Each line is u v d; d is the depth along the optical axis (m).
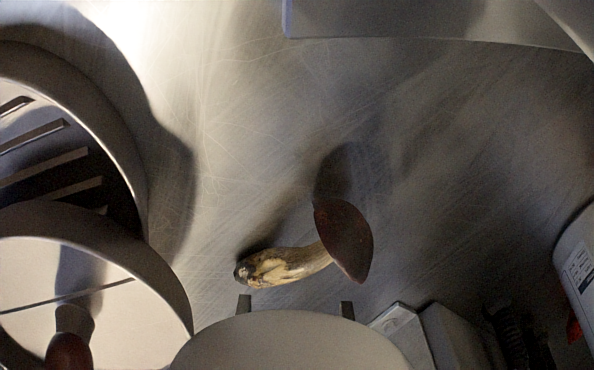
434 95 0.157
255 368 0.083
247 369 0.083
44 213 0.118
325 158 0.166
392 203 0.192
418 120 0.164
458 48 0.146
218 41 0.126
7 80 0.091
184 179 0.156
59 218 0.119
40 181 0.137
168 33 0.120
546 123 0.183
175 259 0.183
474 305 0.290
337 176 0.173
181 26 0.119
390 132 0.165
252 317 0.101
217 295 0.207
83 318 0.149
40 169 0.132
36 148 0.128
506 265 0.264
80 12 0.106
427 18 0.125
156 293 0.134
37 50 0.105
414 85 0.153
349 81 0.146
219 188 0.163
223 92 0.137
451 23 0.127
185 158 0.151
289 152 0.160
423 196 0.194
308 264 0.168
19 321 0.149
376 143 0.167
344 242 0.154
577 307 0.241
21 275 0.136
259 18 0.124
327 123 0.155
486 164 0.191
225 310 0.217
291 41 0.131
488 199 0.209
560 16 0.072
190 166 0.153
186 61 0.127
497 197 0.210
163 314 0.160
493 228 0.229
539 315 0.362
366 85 0.148
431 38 0.141
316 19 0.118
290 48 0.133
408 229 0.207
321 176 0.171
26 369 0.161
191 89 0.134
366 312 0.251
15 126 0.120
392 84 0.150
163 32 0.119
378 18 0.122
